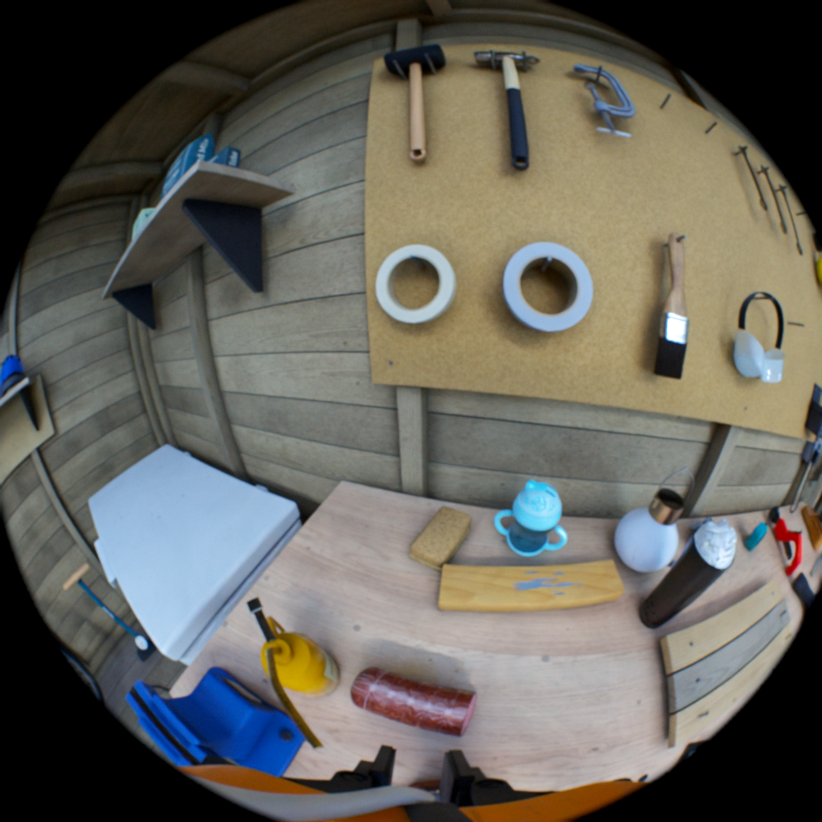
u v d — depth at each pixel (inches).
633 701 4.63
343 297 19.34
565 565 13.70
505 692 7.78
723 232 6.39
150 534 15.90
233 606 14.76
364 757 4.36
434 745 5.27
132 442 32.48
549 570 13.58
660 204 8.07
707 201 5.95
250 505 22.86
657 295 10.78
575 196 10.08
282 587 13.49
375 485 26.50
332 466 27.28
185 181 6.86
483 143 10.00
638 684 5.49
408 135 10.66
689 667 3.95
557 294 12.98
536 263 11.77
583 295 10.59
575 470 19.64
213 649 7.92
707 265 8.28
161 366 33.29
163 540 15.91
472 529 18.92
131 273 15.40
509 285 11.54
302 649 7.32
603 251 11.01
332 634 11.05
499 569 14.16
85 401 20.47
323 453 26.89
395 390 21.41
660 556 11.00
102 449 24.79
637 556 12.05
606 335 12.95
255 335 23.42
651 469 17.37
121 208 14.99
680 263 8.32
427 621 12.22
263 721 4.51
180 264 22.89
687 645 5.34
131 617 20.15
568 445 19.01
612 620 10.15
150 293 23.81
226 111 10.84
